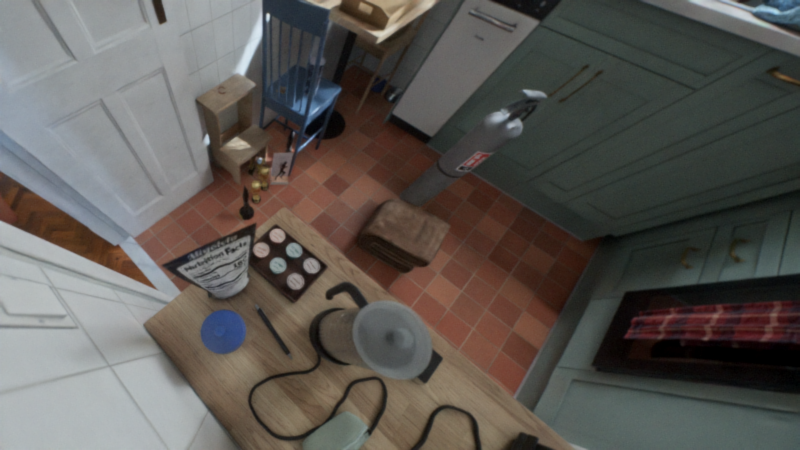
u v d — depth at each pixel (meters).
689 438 0.676
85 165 0.912
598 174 1.221
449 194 1.603
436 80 1.423
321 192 1.594
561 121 1.191
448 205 1.571
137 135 0.971
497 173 1.565
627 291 1.062
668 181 1.083
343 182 1.628
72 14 0.605
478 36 1.188
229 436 0.341
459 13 1.182
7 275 0.214
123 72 0.776
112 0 0.643
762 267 0.824
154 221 1.463
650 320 0.877
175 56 0.855
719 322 0.745
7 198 1.542
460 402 0.360
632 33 0.914
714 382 0.719
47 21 0.587
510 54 1.180
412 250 1.202
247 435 0.341
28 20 0.567
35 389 0.151
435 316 1.302
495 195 1.606
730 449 0.617
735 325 0.710
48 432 0.137
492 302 1.335
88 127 0.827
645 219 1.206
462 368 0.377
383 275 1.385
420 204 1.506
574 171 1.276
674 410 0.734
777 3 0.761
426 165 1.693
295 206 1.551
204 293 0.416
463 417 0.353
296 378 0.369
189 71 1.083
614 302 1.100
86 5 0.616
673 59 0.892
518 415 0.355
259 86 1.468
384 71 1.974
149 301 0.561
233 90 1.209
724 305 0.764
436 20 1.562
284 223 0.469
